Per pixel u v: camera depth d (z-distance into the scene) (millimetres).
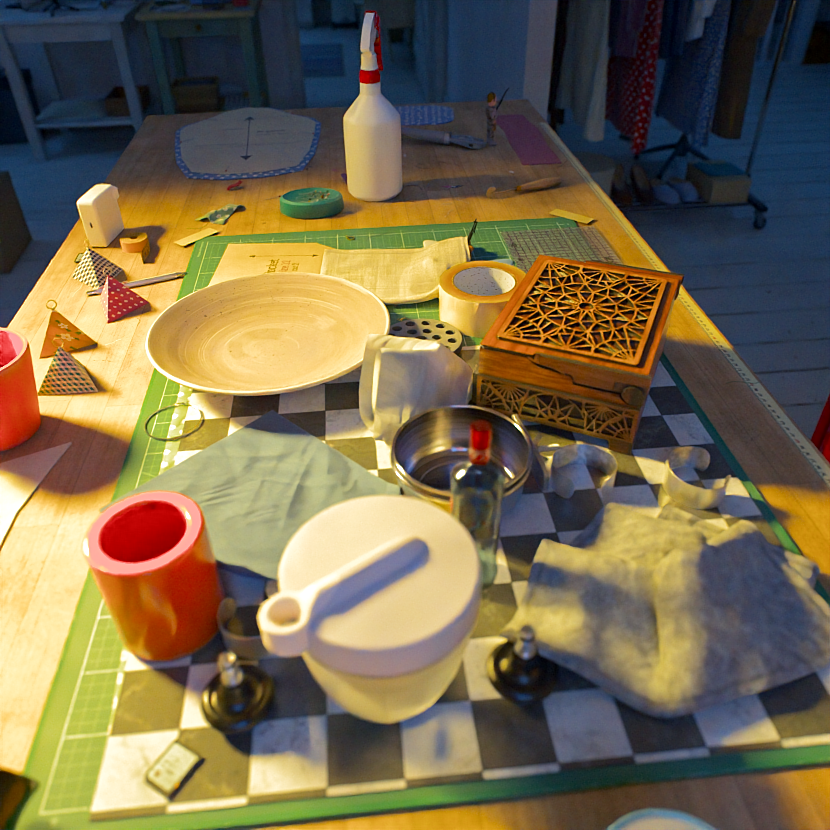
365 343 840
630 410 685
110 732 501
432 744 491
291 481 696
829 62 6007
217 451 733
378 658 421
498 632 560
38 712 518
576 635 530
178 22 3915
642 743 489
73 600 596
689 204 3321
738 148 4245
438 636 426
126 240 1114
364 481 694
